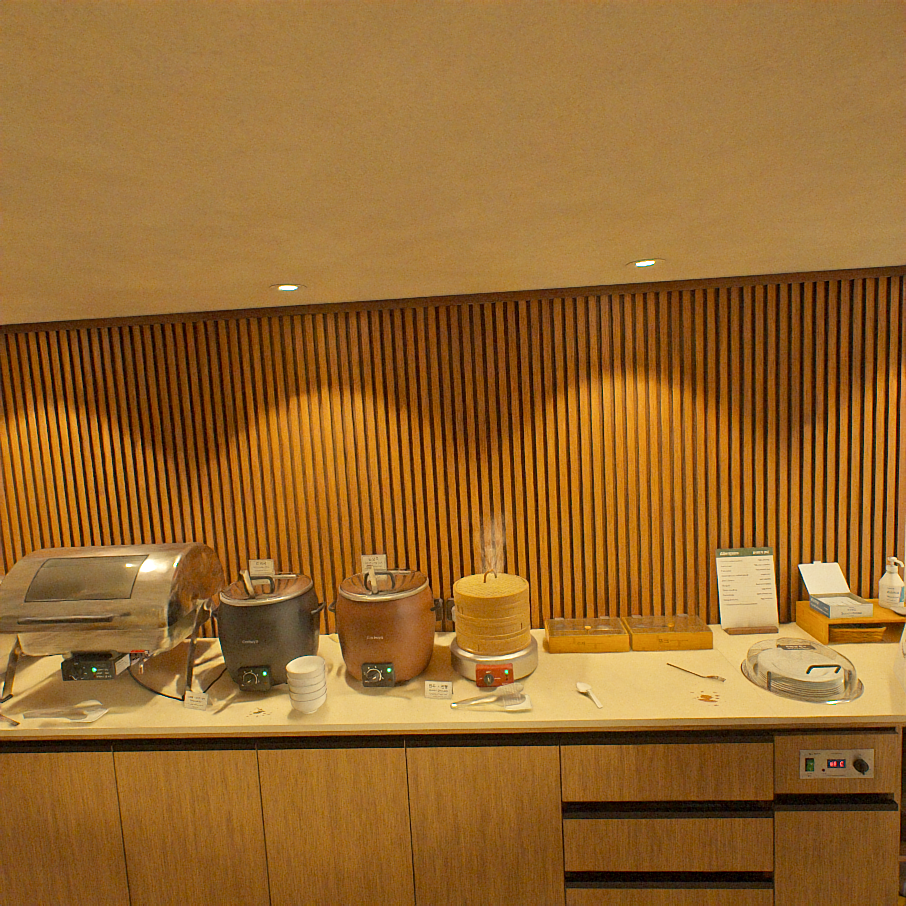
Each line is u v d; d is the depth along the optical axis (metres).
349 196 1.081
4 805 1.785
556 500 2.224
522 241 1.459
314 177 0.983
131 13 0.560
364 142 0.862
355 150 0.887
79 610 1.823
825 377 2.118
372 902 1.741
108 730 1.710
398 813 1.707
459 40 0.629
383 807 1.708
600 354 2.159
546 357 2.157
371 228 1.284
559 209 1.223
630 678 1.835
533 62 0.678
